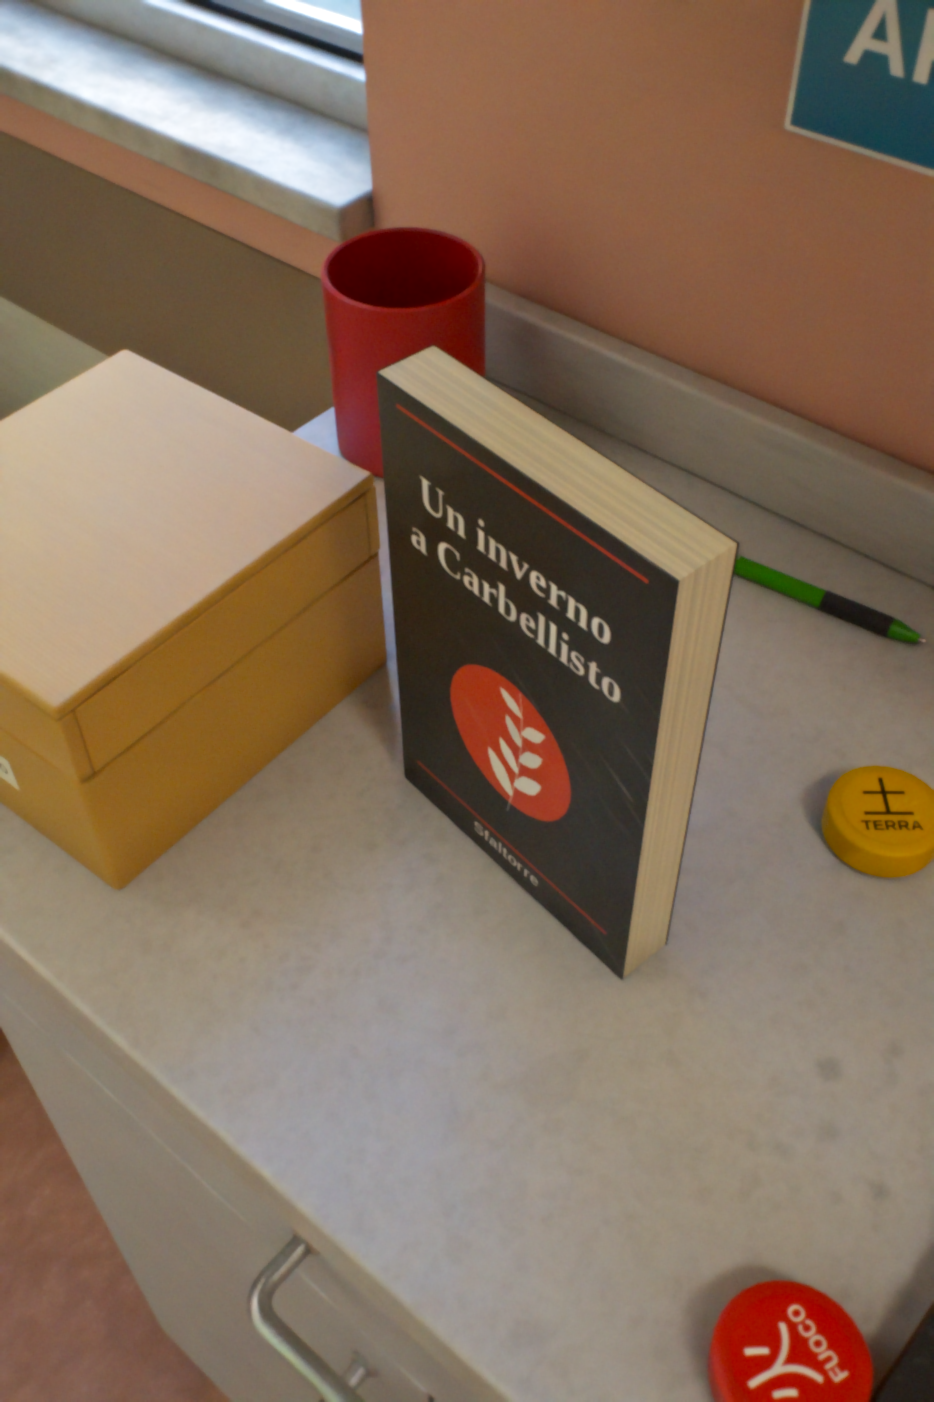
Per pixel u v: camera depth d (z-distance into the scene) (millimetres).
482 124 677
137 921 512
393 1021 482
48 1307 1283
